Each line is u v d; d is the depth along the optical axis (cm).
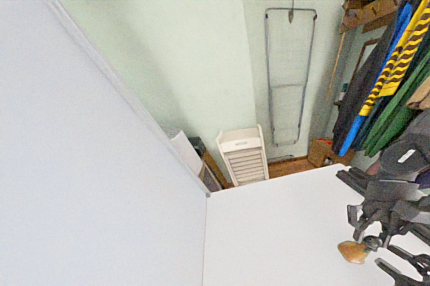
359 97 99.3
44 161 13.0
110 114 22.4
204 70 88.9
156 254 22.2
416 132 16.4
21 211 10.8
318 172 67.2
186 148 70.0
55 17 18.7
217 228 44.7
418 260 23.2
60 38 18.4
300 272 33.2
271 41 111.0
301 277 32.3
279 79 133.6
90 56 22.0
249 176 135.4
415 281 20.7
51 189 12.8
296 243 39.0
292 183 61.4
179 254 27.9
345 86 141.4
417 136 16.3
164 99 94.6
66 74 17.6
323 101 164.8
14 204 10.6
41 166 12.7
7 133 11.4
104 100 22.2
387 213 24.6
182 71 86.3
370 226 41.9
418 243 37.0
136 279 17.8
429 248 35.8
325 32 116.2
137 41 72.5
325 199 52.2
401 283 21.1
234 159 117.4
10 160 11.1
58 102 15.7
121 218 18.5
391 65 77.4
